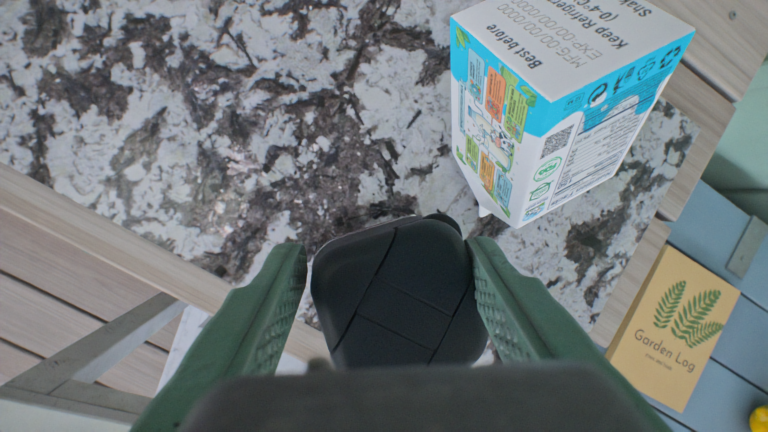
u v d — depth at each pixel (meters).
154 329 0.557
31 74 0.189
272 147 0.210
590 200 0.245
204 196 0.205
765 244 0.664
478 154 0.188
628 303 0.257
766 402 0.675
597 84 0.124
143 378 0.999
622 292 0.255
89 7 0.192
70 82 0.192
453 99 0.184
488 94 0.152
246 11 0.205
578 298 0.246
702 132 0.262
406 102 0.222
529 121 0.135
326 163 0.215
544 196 0.174
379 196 0.221
